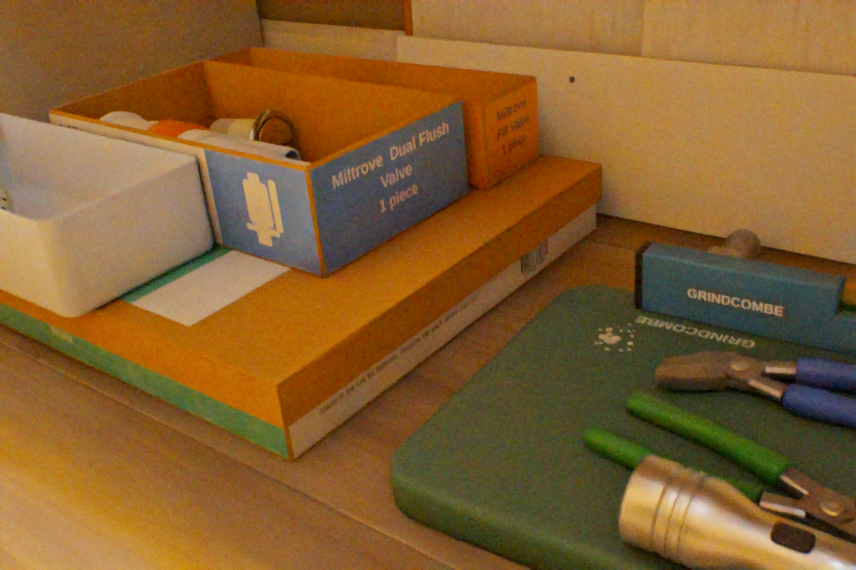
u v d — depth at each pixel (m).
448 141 0.739
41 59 0.993
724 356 0.570
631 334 0.628
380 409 0.625
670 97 0.800
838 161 0.728
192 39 1.140
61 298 0.634
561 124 0.873
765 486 0.484
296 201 0.645
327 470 0.573
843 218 0.737
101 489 0.577
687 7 0.777
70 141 0.799
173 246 0.691
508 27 0.911
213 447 0.605
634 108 0.823
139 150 0.738
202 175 0.705
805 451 0.505
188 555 0.518
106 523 0.548
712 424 0.511
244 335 0.603
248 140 0.802
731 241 0.746
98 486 0.580
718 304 0.617
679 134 0.803
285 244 0.675
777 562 0.403
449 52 0.931
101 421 0.643
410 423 0.608
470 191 0.786
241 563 0.508
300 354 0.576
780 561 0.402
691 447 0.517
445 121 0.730
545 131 0.886
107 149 0.767
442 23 0.958
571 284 0.757
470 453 0.530
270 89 0.882
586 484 0.498
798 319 0.590
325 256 0.658
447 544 0.507
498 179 0.792
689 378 0.553
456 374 0.655
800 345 0.597
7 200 0.802
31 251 0.629
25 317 0.745
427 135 0.717
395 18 1.094
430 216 0.744
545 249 0.776
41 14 0.982
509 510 0.485
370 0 1.106
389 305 0.621
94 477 0.588
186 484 0.573
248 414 0.589
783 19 0.732
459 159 0.756
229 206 0.700
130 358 0.651
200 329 0.615
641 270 0.639
